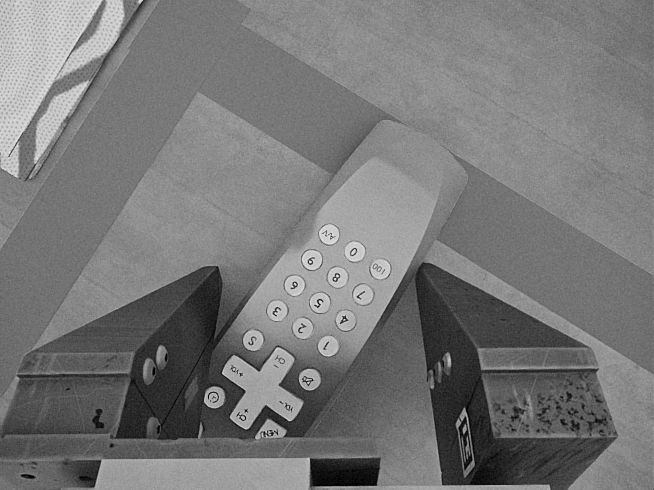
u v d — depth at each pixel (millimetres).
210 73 226
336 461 106
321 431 216
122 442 108
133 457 106
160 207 223
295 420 196
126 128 225
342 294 198
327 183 222
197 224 222
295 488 102
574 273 218
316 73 225
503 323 138
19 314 221
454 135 222
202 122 225
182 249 222
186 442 108
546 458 119
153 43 227
